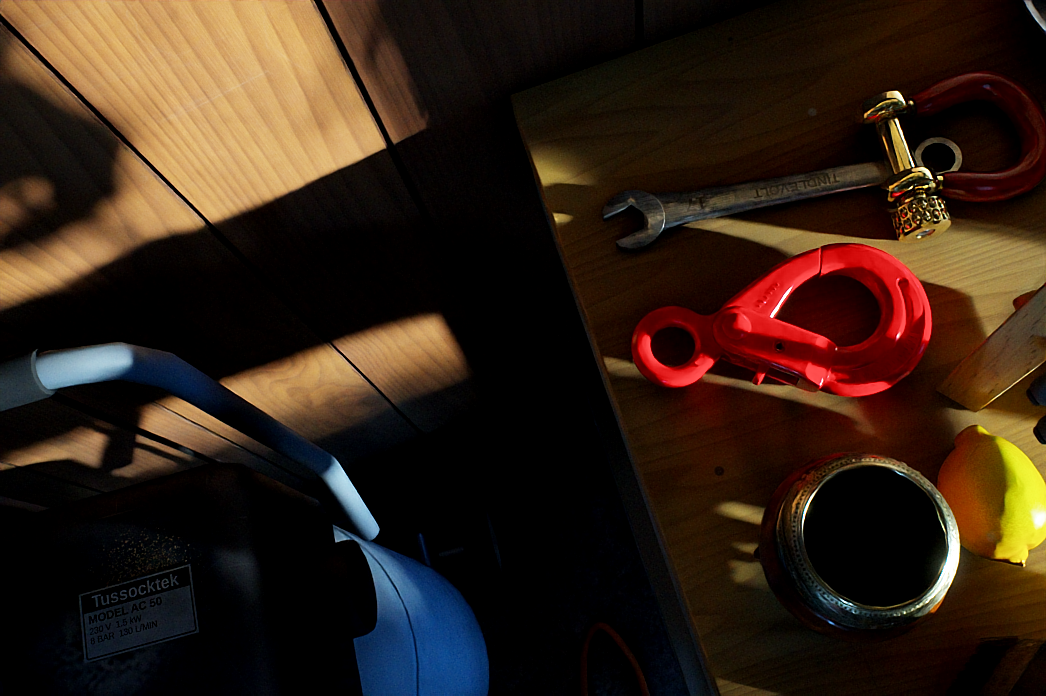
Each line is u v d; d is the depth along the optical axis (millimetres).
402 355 1023
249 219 688
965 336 548
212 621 591
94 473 1073
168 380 582
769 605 520
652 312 558
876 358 531
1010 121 575
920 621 430
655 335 574
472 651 1137
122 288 724
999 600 505
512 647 1401
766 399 554
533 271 923
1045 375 412
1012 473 477
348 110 606
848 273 552
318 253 764
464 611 1188
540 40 599
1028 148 560
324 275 802
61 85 513
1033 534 471
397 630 854
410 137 654
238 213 677
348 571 659
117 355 552
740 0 623
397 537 1473
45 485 1063
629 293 584
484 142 687
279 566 634
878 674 503
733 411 554
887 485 471
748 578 526
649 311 579
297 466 1282
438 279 876
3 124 526
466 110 644
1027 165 553
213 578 599
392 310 908
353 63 566
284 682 595
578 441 1478
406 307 912
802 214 584
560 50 614
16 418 879
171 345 837
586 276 591
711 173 600
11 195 584
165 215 653
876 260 546
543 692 1377
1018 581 507
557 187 612
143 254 689
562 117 626
